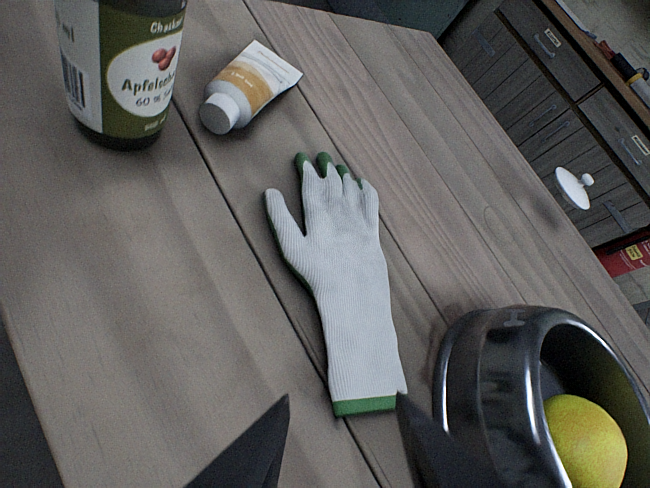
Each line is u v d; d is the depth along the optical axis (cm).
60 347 18.5
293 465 21.6
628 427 31.9
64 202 21.8
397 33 62.5
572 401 28.9
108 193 23.5
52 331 18.6
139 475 17.7
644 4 135.9
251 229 28.0
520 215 53.7
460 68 170.4
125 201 23.9
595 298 53.9
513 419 24.0
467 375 27.9
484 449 24.6
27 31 25.9
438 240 39.9
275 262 27.7
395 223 37.4
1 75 23.4
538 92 149.4
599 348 33.1
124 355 19.8
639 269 163.3
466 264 40.5
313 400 24.1
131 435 18.3
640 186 134.9
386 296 29.5
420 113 52.4
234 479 8.5
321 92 41.7
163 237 24.1
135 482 17.5
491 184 53.5
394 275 33.8
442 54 69.3
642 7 136.6
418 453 9.8
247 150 31.6
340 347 25.2
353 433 24.6
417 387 29.1
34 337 18.1
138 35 17.7
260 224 28.7
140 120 22.8
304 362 25.1
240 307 24.6
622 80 129.6
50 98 24.5
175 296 22.7
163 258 23.4
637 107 126.3
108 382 18.8
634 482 29.4
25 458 65.2
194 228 25.5
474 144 57.4
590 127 141.1
